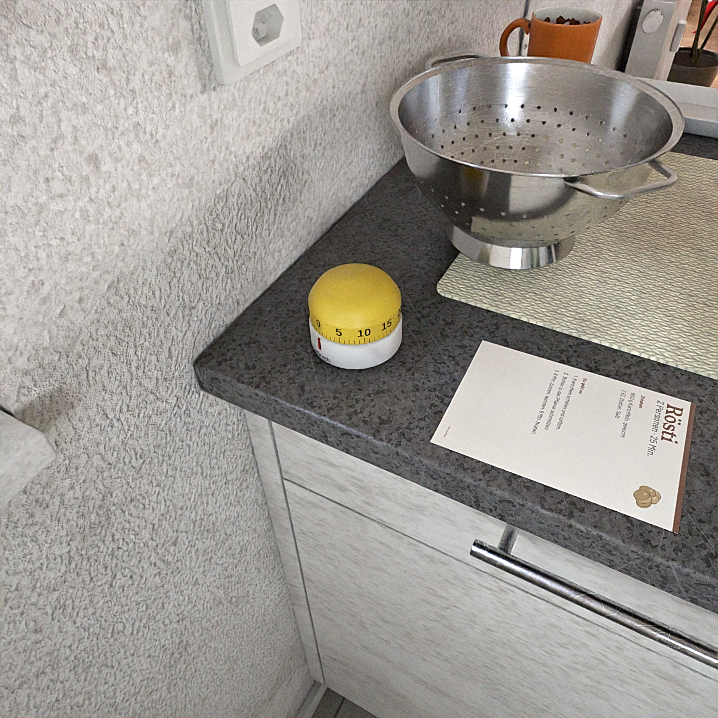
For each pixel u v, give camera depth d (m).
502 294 0.483
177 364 0.432
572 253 0.521
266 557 0.691
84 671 0.452
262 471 0.594
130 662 0.505
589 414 0.397
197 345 0.446
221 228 0.427
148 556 0.478
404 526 0.524
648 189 0.376
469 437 0.386
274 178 0.465
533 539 0.441
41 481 0.354
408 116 0.508
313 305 0.413
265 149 0.443
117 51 0.307
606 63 1.763
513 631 0.551
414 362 0.436
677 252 0.518
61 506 0.375
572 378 0.420
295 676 0.949
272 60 0.405
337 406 0.408
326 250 0.539
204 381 0.447
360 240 0.549
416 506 0.493
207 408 0.485
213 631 0.629
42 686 0.414
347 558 0.629
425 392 0.415
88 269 0.335
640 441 0.380
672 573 0.327
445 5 0.641
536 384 0.417
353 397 0.413
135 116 0.330
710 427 0.387
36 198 0.293
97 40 0.295
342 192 0.571
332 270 0.427
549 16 0.733
